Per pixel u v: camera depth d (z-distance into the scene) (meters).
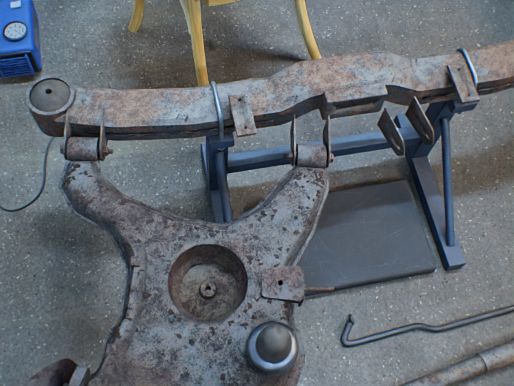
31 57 1.831
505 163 1.872
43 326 1.586
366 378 1.576
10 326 1.582
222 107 1.365
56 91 1.331
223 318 1.146
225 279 1.241
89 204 1.245
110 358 1.032
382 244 1.693
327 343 1.608
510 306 1.664
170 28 2.021
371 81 1.382
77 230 1.703
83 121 1.335
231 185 1.789
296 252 1.242
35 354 1.555
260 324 1.090
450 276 1.707
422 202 1.788
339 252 1.676
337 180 1.815
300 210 1.265
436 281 1.698
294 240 1.225
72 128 1.357
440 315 1.657
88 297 1.625
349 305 1.655
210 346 1.116
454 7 2.129
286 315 1.163
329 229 1.703
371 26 2.072
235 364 1.099
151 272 1.179
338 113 1.393
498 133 1.917
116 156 1.808
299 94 1.368
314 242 1.684
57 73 1.921
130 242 1.195
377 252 1.682
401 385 1.541
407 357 1.604
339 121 1.904
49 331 1.582
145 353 1.091
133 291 1.143
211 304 1.218
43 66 1.929
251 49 2.003
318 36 2.042
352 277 1.648
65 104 1.335
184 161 1.814
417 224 1.725
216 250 1.227
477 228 1.774
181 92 1.376
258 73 1.964
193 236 1.217
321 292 1.646
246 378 1.088
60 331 1.583
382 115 1.403
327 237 1.693
